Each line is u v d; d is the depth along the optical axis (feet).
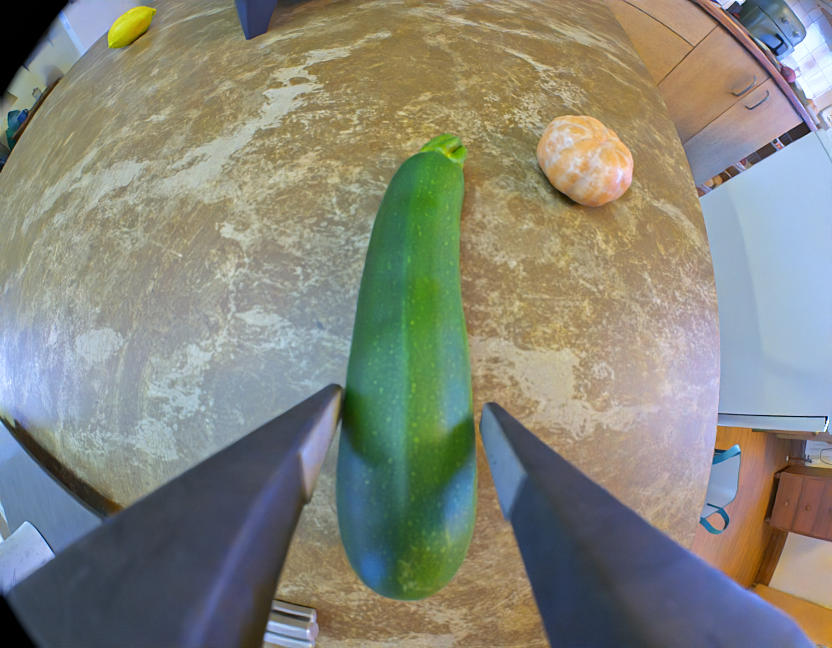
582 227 0.536
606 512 0.167
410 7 0.545
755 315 1.553
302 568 0.356
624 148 0.428
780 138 2.650
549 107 0.571
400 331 0.299
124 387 0.306
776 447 4.335
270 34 0.432
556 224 0.522
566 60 0.635
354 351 0.318
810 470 3.512
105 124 0.268
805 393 1.201
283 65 0.435
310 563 0.361
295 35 0.449
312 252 0.421
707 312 0.605
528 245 0.503
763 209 1.222
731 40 1.039
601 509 0.171
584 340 0.506
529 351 0.480
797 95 1.168
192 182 0.372
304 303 0.411
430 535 0.249
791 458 4.378
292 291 0.408
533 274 0.498
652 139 0.657
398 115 0.481
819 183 0.734
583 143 0.405
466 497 0.286
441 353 0.307
